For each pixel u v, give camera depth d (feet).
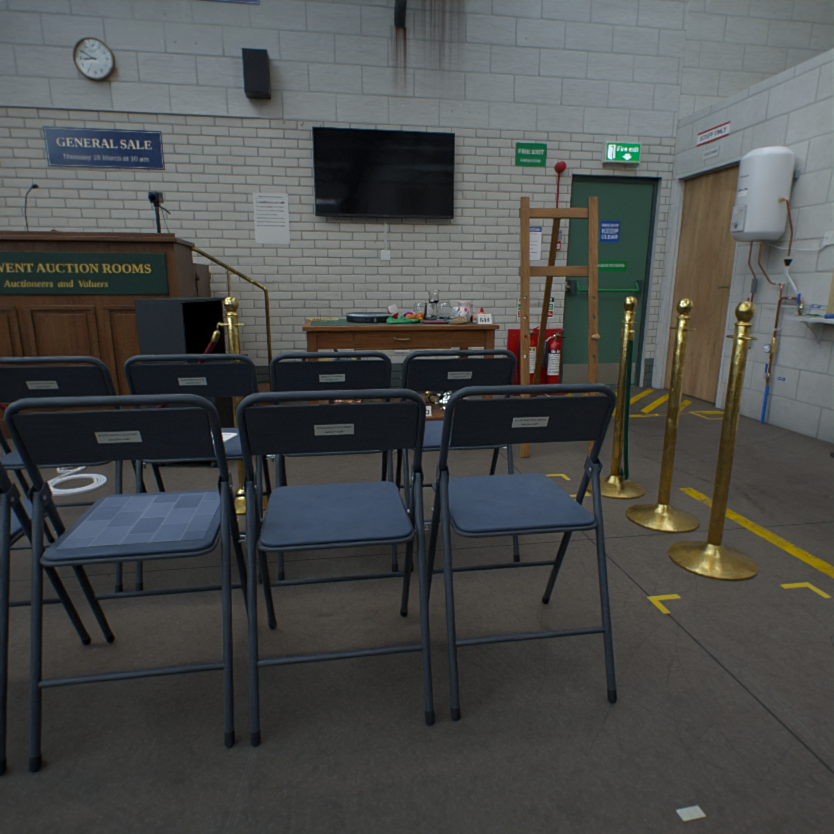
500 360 6.797
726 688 4.871
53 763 4.095
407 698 4.745
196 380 6.373
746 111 14.557
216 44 14.977
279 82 15.415
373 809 3.741
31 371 6.014
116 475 6.414
